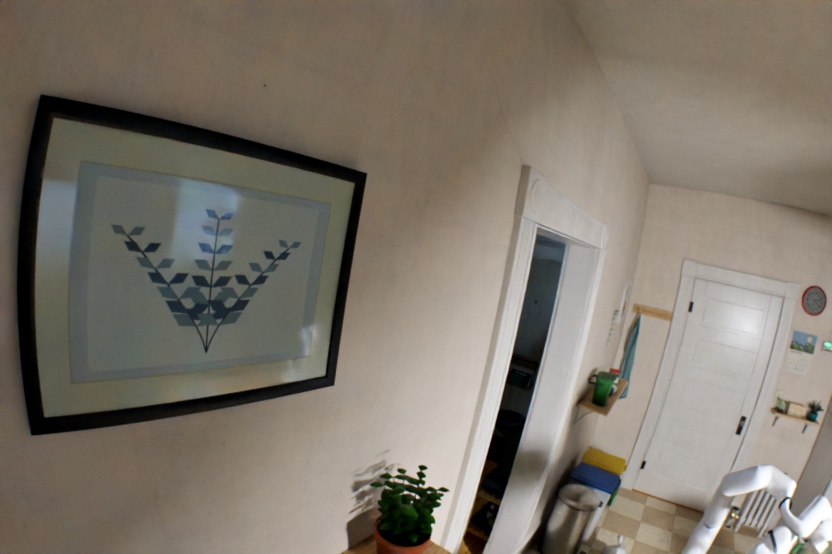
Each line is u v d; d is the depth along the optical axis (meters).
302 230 0.501
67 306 0.291
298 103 0.465
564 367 1.896
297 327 0.524
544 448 1.931
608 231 1.840
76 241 0.290
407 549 0.651
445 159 0.727
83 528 0.311
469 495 1.134
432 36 0.629
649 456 3.060
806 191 1.933
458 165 0.764
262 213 0.450
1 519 0.227
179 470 0.418
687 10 0.887
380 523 0.731
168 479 0.406
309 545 0.631
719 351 2.772
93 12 0.251
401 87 0.599
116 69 0.289
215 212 0.402
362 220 0.595
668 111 1.659
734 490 0.985
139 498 0.374
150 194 0.341
